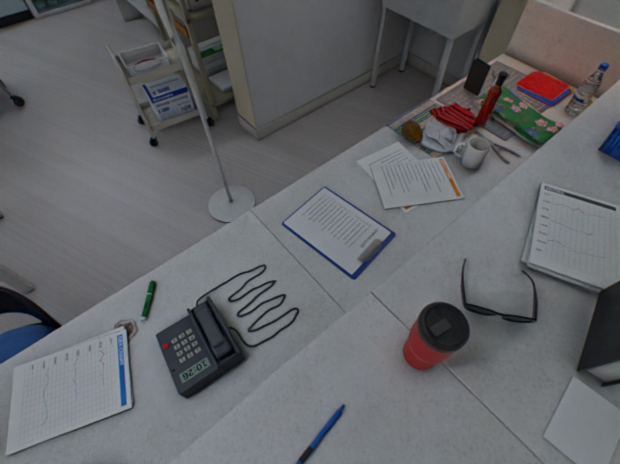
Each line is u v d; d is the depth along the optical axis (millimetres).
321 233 1161
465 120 1463
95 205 2247
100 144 2566
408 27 2903
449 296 773
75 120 2718
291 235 1162
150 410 869
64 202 2261
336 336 723
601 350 642
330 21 2325
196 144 2567
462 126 1411
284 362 934
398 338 721
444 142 1379
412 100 2860
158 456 815
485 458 604
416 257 828
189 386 847
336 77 2715
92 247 2069
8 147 2548
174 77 2483
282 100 2496
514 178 970
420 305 761
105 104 2830
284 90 2448
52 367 915
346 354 703
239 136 2615
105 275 1966
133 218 2189
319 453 608
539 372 683
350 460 603
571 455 604
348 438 621
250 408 648
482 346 712
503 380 675
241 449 612
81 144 2566
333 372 683
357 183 1291
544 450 611
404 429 629
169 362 891
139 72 2189
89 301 1879
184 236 2113
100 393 880
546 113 1519
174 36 1361
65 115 2752
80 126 2679
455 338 554
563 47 1589
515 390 665
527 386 669
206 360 886
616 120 1109
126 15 3562
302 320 999
